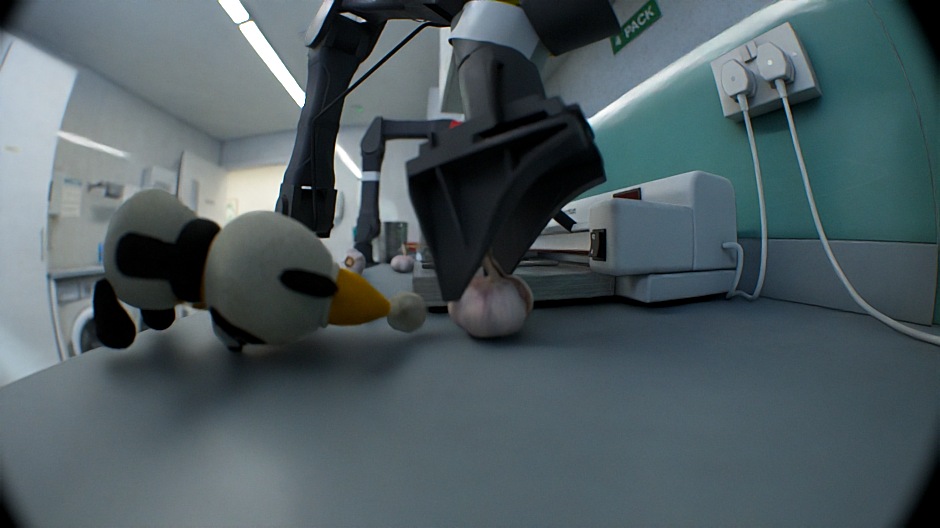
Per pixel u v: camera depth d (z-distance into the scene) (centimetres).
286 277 12.6
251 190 420.2
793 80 13.9
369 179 87.7
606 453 7.0
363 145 85.1
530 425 9.1
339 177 328.4
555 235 42.1
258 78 188.5
